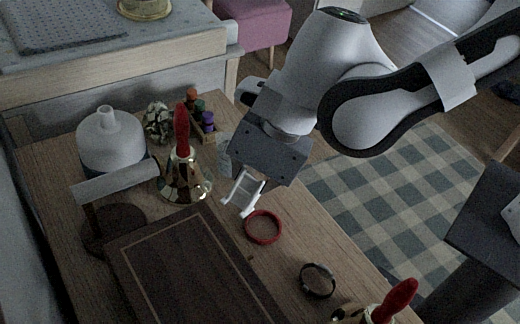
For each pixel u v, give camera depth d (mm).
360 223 1861
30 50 925
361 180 2039
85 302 634
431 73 414
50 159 810
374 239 1812
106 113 685
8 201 585
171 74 1006
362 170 2087
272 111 578
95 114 742
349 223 1853
